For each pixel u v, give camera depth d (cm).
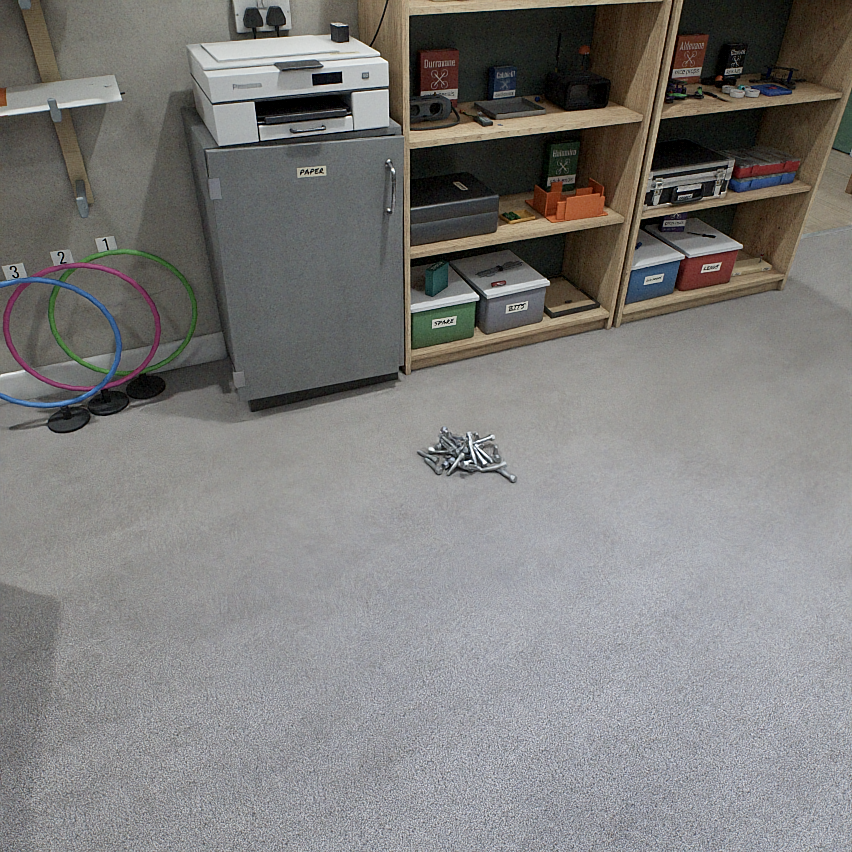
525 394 230.9
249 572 172.5
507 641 158.0
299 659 153.9
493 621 162.1
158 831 126.3
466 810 129.7
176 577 171.1
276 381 213.1
